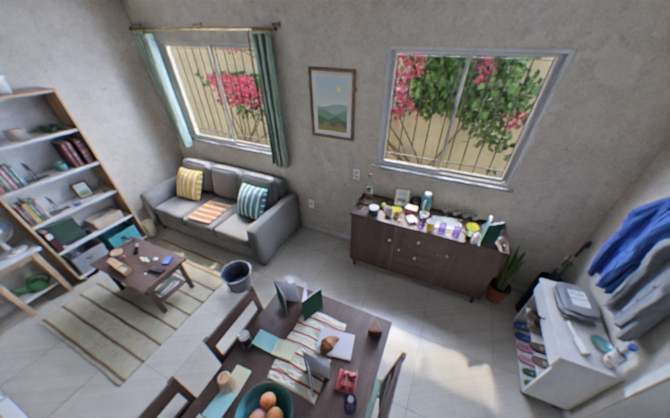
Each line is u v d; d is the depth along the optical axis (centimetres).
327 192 301.3
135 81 299.6
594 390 157.6
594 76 156.6
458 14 166.2
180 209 318.5
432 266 244.8
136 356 217.1
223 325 147.1
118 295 267.0
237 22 230.1
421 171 239.2
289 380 134.4
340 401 126.9
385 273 289.2
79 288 274.9
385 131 234.1
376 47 196.0
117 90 286.1
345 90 223.5
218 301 260.9
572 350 155.8
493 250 206.4
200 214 308.2
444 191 239.7
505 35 162.6
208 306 256.3
